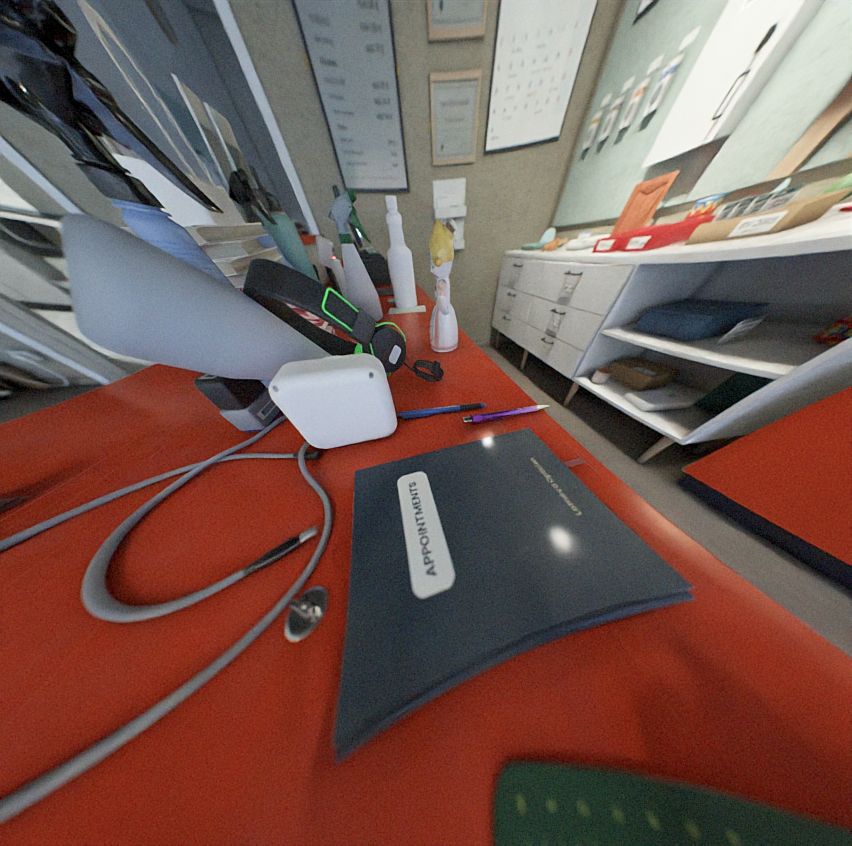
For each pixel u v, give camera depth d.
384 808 0.112
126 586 0.181
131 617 0.163
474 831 0.109
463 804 0.111
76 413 0.348
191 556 0.189
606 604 0.135
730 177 1.178
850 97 0.990
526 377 2.070
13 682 0.158
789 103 1.087
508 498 0.184
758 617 0.151
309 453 0.251
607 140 1.614
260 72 1.446
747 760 0.121
